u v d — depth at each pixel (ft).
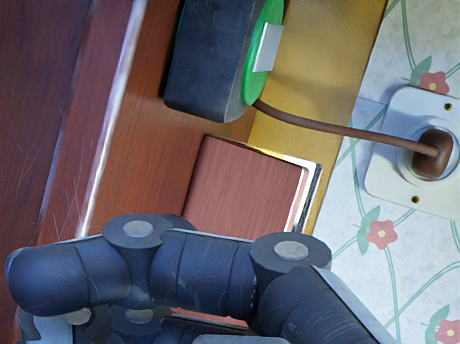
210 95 1.337
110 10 1.199
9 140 1.341
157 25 1.266
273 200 1.644
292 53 2.198
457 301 2.195
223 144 1.715
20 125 1.332
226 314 0.643
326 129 1.854
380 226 2.212
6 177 1.354
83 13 1.276
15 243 1.369
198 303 0.637
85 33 1.217
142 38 1.224
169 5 1.287
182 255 0.631
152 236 0.644
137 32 1.204
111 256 0.635
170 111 1.473
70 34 1.287
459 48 2.091
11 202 1.359
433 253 2.190
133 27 1.198
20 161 1.343
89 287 0.633
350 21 2.148
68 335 0.655
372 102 2.165
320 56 2.181
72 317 0.673
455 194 2.135
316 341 0.550
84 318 0.673
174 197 1.691
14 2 1.301
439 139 1.996
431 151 1.929
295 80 2.207
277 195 1.638
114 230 0.651
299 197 1.622
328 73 2.183
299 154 2.237
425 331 2.229
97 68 1.219
